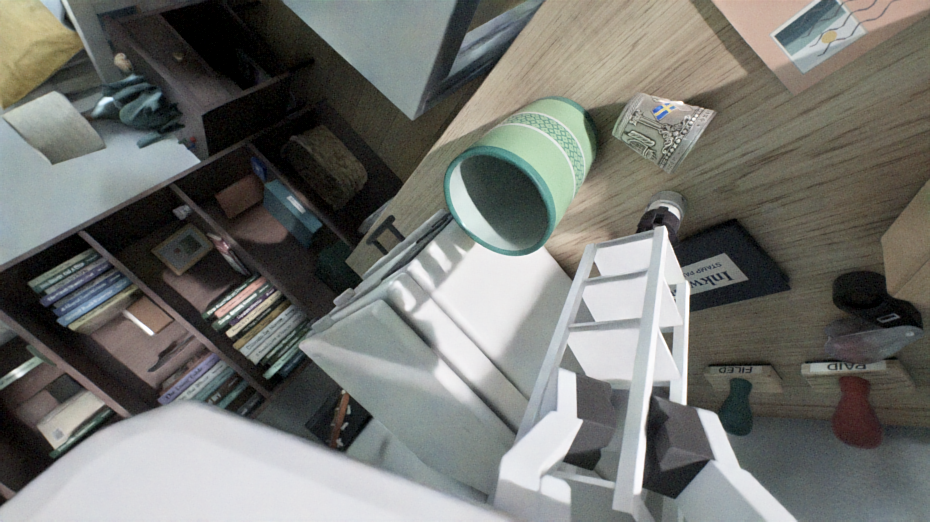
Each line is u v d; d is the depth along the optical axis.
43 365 1.225
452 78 0.433
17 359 1.200
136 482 0.053
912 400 0.287
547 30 0.263
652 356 0.104
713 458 0.080
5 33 1.261
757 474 0.369
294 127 1.674
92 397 1.206
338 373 0.571
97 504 0.050
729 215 0.275
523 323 0.354
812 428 0.365
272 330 1.358
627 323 0.118
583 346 0.135
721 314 0.335
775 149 0.233
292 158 1.787
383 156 1.758
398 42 0.368
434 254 0.322
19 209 1.322
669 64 0.235
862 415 0.261
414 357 0.296
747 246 0.269
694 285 0.316
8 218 1.301
